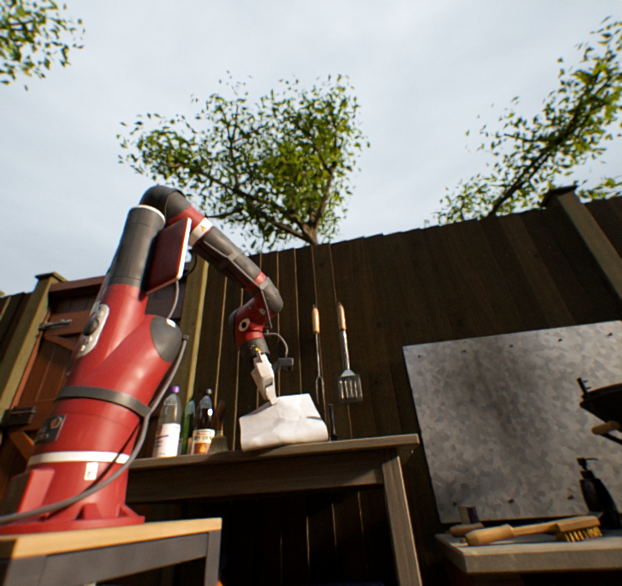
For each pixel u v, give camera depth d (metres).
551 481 1.141
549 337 1.379
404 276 1.674
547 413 1.244
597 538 0.809
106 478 0.498
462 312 1.524
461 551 0.756
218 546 0.556
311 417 0.906
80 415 0.515
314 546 1.191
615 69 4.062
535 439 1.209
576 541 0.785
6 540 0.321
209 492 0.847
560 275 1.536
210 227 0.943
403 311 1.586
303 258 1.845
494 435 1.238
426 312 1.563
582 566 0.697
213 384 1.559
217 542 0.556
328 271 1.767
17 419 1.672
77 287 2.021
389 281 1.671
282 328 1.653
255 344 1.016
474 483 1.176
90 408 0.523
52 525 0.416
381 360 1.478
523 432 1.227
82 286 2.016
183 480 0.872
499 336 1.416
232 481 0.850
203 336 1.713
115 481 0.510
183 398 1.528
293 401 0.971
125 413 0.548
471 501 1.152
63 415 0.514
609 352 1.311
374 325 1.568
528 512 1.111
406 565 0.707
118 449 0.528
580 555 0.705
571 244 1.602
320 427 0.863
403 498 0.766
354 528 1.191
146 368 0.598
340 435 1.356
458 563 0.781
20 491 0.452
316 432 0.853
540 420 1.236
